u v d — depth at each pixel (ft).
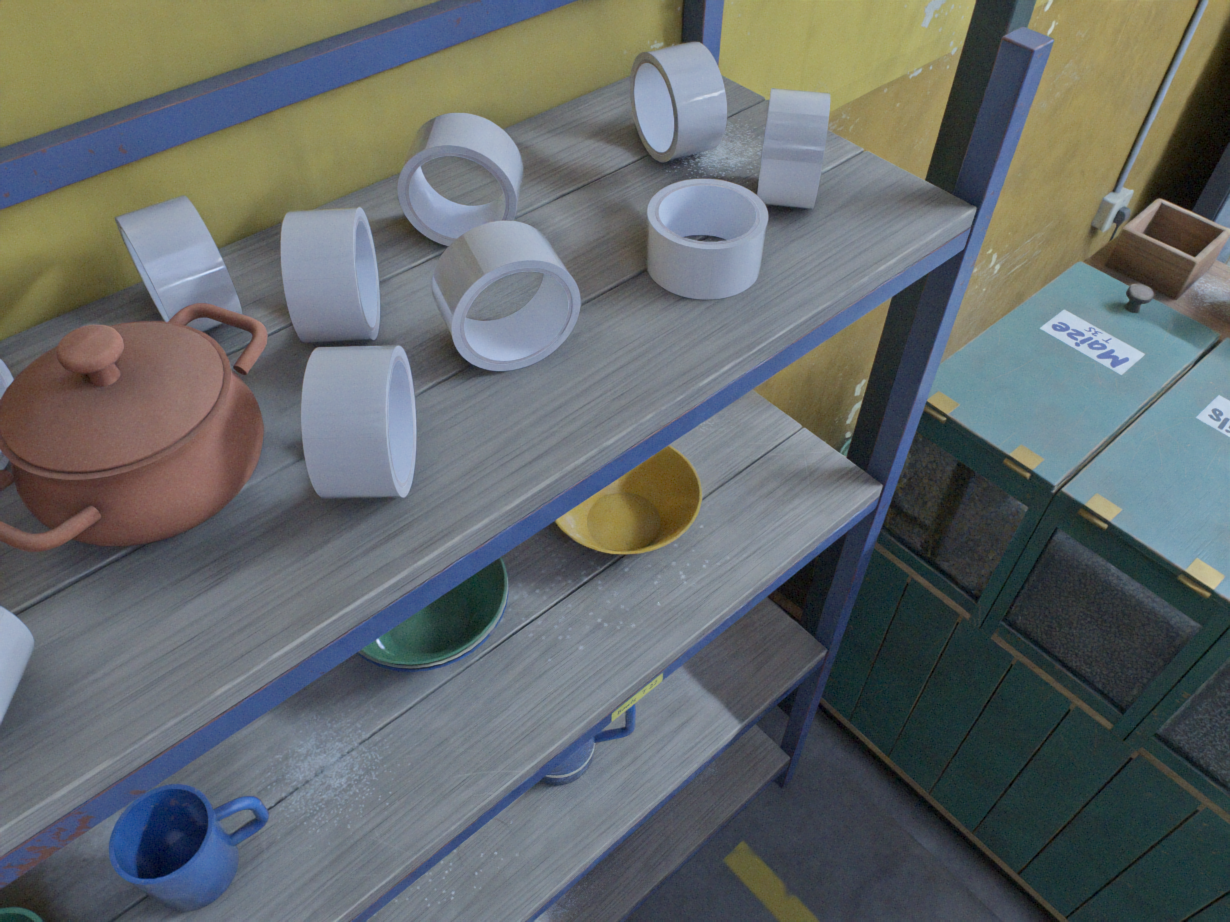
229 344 2.317
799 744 5.445
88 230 2.326
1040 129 5.828
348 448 1.790
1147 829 4.191
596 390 2.221
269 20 2.325
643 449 2.234
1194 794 3.869
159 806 2.613
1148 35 6.112
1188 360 4.070
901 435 3.453
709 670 4.521
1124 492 3.584
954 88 3.036
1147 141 7.325
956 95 3.043
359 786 2.867
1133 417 3.910
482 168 2.838
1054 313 4.268
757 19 3.514
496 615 2.990
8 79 2.029
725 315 2.401
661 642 3.200
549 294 2.280
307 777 2.885
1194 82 7.261
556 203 2.721
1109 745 4.108
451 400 2.196
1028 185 6.223
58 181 2.134
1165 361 4.065
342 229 2.115
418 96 2.733
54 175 2.121
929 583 4.497
